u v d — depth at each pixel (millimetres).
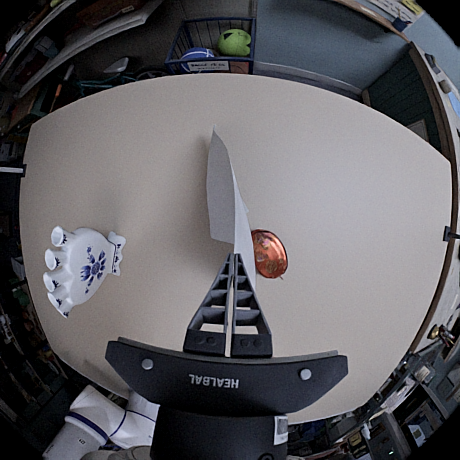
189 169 377
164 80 353
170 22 580
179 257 402
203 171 375
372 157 335
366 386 420
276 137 354
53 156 406
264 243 359
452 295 328
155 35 684
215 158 299
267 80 336
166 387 56
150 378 58
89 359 507
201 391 56
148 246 406
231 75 341
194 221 390
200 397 53
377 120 317
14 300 1425
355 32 420
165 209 392
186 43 812
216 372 64
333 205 360
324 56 776
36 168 420
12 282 997
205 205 384
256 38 768
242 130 358
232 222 349
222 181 313
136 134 376
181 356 78
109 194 400
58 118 388
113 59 836
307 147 350
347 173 348
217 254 394
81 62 718
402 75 450
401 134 310
